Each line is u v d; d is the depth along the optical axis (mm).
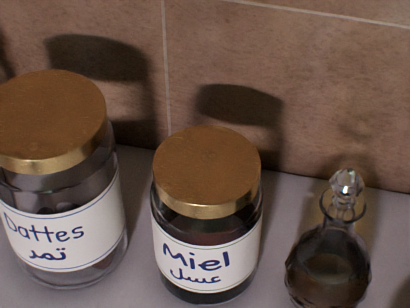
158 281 635
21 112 540
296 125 667
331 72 612
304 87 631
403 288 628
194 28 612
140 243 661
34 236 571
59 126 530
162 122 705
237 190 529
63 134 525
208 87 658
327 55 600
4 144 519
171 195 527
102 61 664
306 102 643
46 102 546
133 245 660
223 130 568
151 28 623
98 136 531
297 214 681
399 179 686
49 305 620
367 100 625
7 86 558
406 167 672
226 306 619
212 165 545
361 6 558
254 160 548
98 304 620
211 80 651
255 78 637
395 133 645
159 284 633
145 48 641
